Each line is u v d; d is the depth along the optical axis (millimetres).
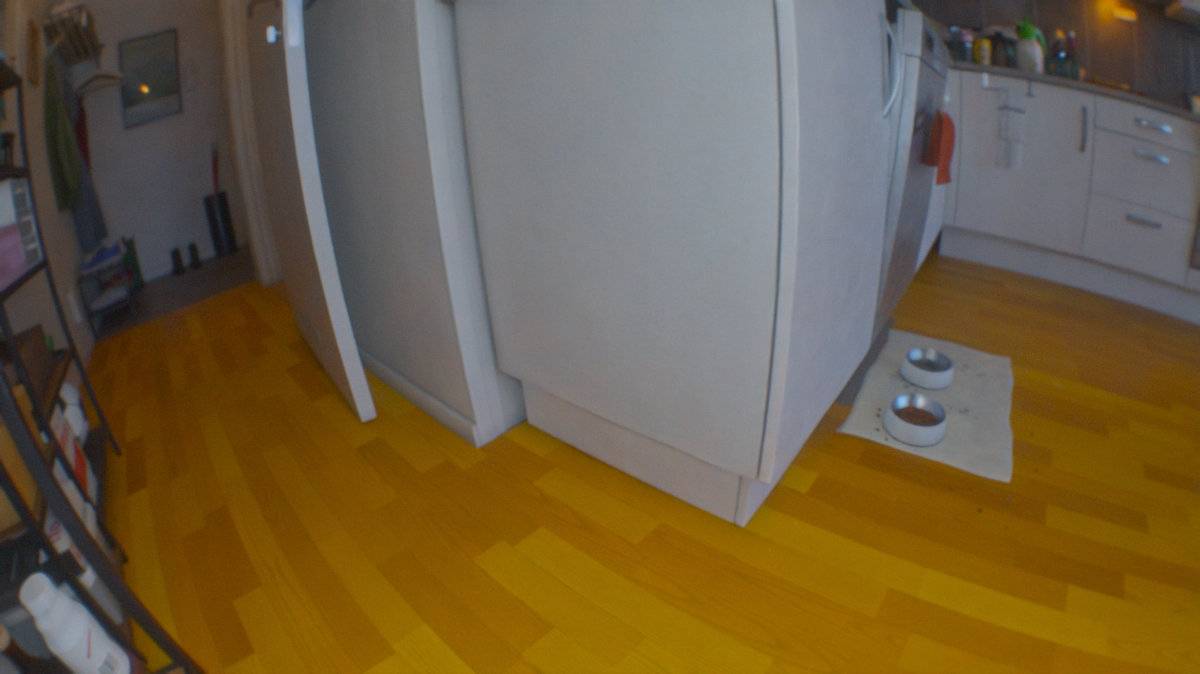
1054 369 1078
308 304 1274
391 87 848
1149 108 1047
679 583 709
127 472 926
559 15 628
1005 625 494
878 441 951
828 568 689
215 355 1576
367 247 1143
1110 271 1447
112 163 2467
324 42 1003
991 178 1717
